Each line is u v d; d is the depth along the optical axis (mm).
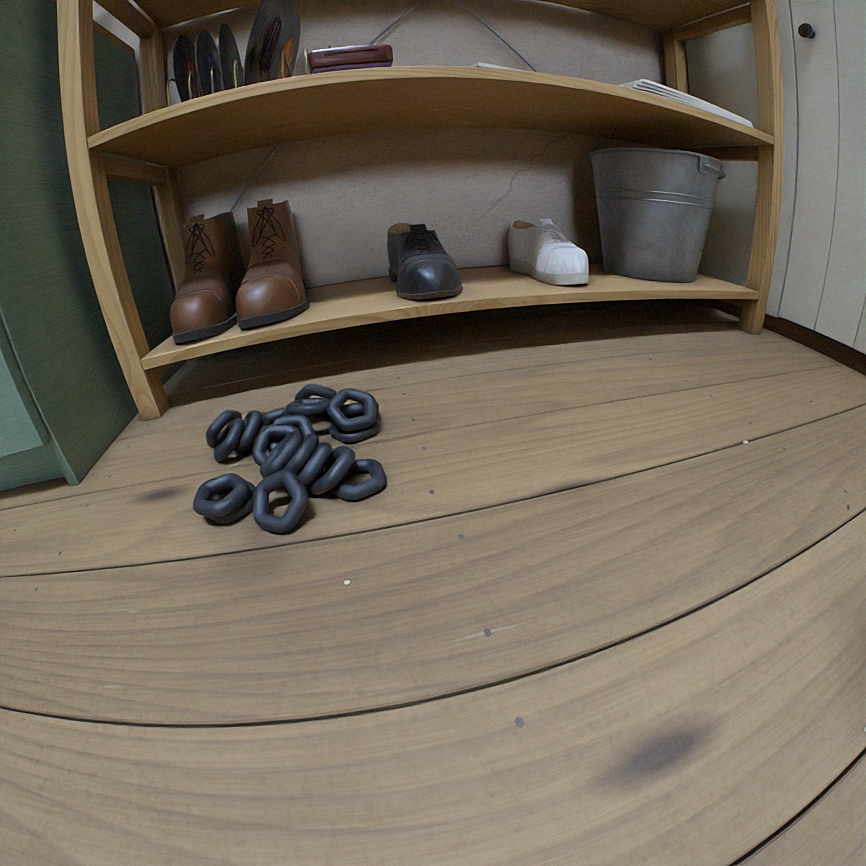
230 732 174
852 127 348
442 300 569
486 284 667
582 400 483
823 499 282
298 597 261
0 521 332
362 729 180
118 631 226
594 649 212
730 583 232
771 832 94
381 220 787
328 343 769
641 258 674
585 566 267
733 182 690
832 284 534
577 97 459
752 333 708
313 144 670
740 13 377
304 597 261
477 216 823
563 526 303
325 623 242
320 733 178
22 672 177
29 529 321
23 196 273
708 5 403
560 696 189
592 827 125
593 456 379
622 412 450
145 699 184
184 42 349
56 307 368
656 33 605
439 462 391
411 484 364
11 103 201
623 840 116
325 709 190
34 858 74
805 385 490
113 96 412
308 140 663
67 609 237
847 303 511
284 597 261
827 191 467
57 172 327
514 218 840
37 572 268
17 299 293
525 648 218
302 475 336
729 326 762
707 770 134
